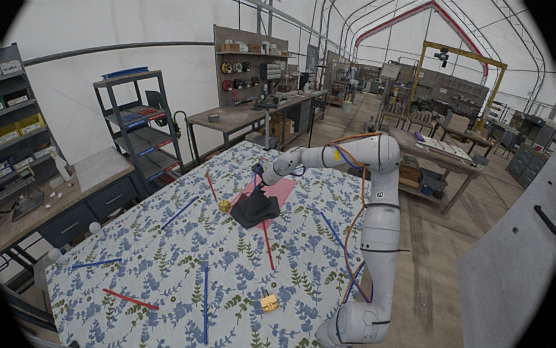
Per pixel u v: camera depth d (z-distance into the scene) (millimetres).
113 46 1092
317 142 3473
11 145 555
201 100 2360
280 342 446
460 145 4097
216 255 718
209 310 521
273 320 508
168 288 566
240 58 2233
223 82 2124
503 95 5606
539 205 327
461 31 6809
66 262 528
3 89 435
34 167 717
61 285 445
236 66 2125
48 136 769
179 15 1563
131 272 588
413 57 9517
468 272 612
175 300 532
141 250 686
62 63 848
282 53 2918
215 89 2504
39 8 524
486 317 380
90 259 587
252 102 2387
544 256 249
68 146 1097
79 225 751
